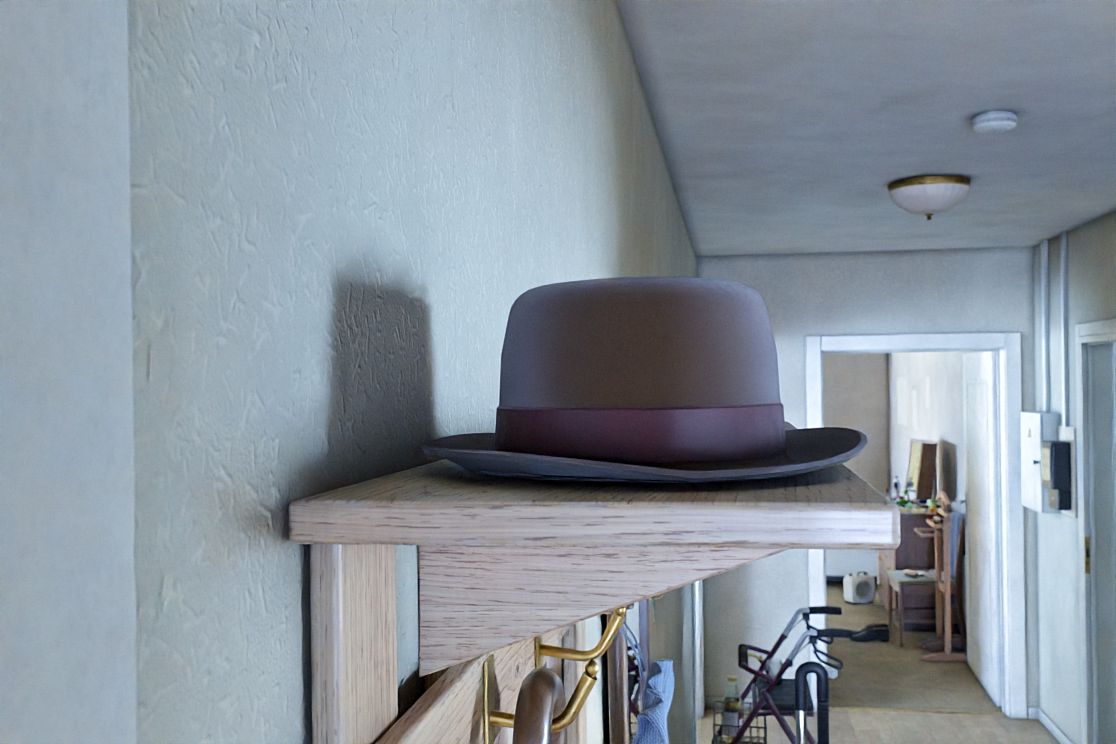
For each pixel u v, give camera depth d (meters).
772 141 3.233
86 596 0.323
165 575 0.395
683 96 2.706
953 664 7.078
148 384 0.385
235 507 0.450
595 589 0.626
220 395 0.439
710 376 0.573
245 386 0.461
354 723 0.535
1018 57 2.416
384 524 0.488
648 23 2.150
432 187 0.754
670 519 0.469
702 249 5.886
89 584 0.324
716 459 0.570
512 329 0.631
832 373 11.688
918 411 9.714
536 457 0.530
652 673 1.110
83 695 0.321
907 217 4.810
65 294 0.315
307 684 0.523
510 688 0.824
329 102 0.562
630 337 0.570
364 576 0.552
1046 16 2.143
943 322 6.022
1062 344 5.370
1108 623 5.092
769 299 6.166
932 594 7.972
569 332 0.584
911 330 6.047
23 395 0.295
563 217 1.340
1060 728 5.575
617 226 1.972
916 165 3.631
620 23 2.075
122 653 0.341
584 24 1.558
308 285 0.531
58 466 0.310
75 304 0.319
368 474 0.614
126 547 0.344
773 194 4.162
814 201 4.340
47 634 0.304
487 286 0.919
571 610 0.628
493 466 0.576
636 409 0.565
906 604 8.000
